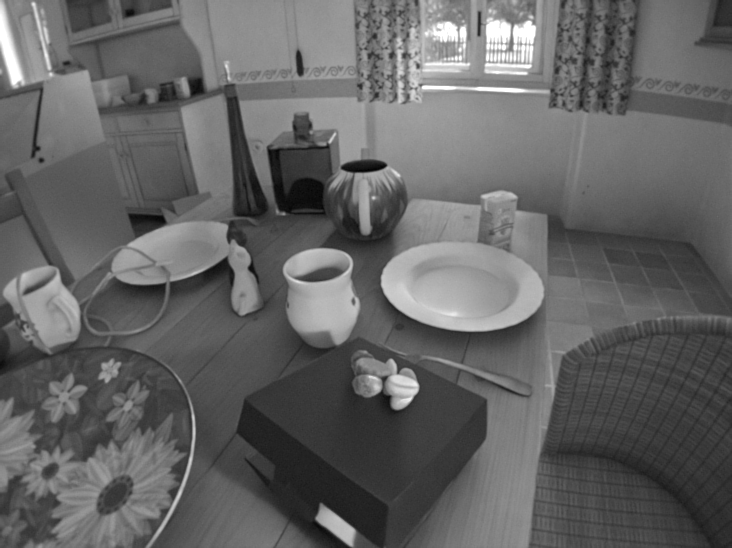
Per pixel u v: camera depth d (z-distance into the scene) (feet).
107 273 2.266
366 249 2.557
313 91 8.302
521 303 1.882
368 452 0.949
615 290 6.255
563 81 6.642
